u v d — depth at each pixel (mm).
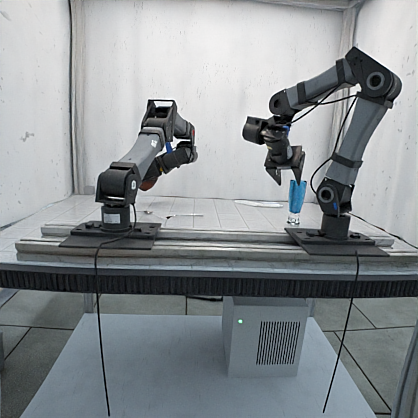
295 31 1247
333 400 1013
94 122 1307
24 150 904
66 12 1119
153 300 2054
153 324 1416
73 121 1245
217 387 1066
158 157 1088
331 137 1352
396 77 574
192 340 1319
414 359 756
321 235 731
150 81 1270
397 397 814
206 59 1254
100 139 1329
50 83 1048
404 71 912
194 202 1298
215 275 613
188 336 1344
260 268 653
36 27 926
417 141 867
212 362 1192
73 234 660
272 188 1413
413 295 648
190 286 610
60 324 1718
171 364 1168
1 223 827
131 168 675
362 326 1866
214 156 1367
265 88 1304
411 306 2116
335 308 2076
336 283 627
